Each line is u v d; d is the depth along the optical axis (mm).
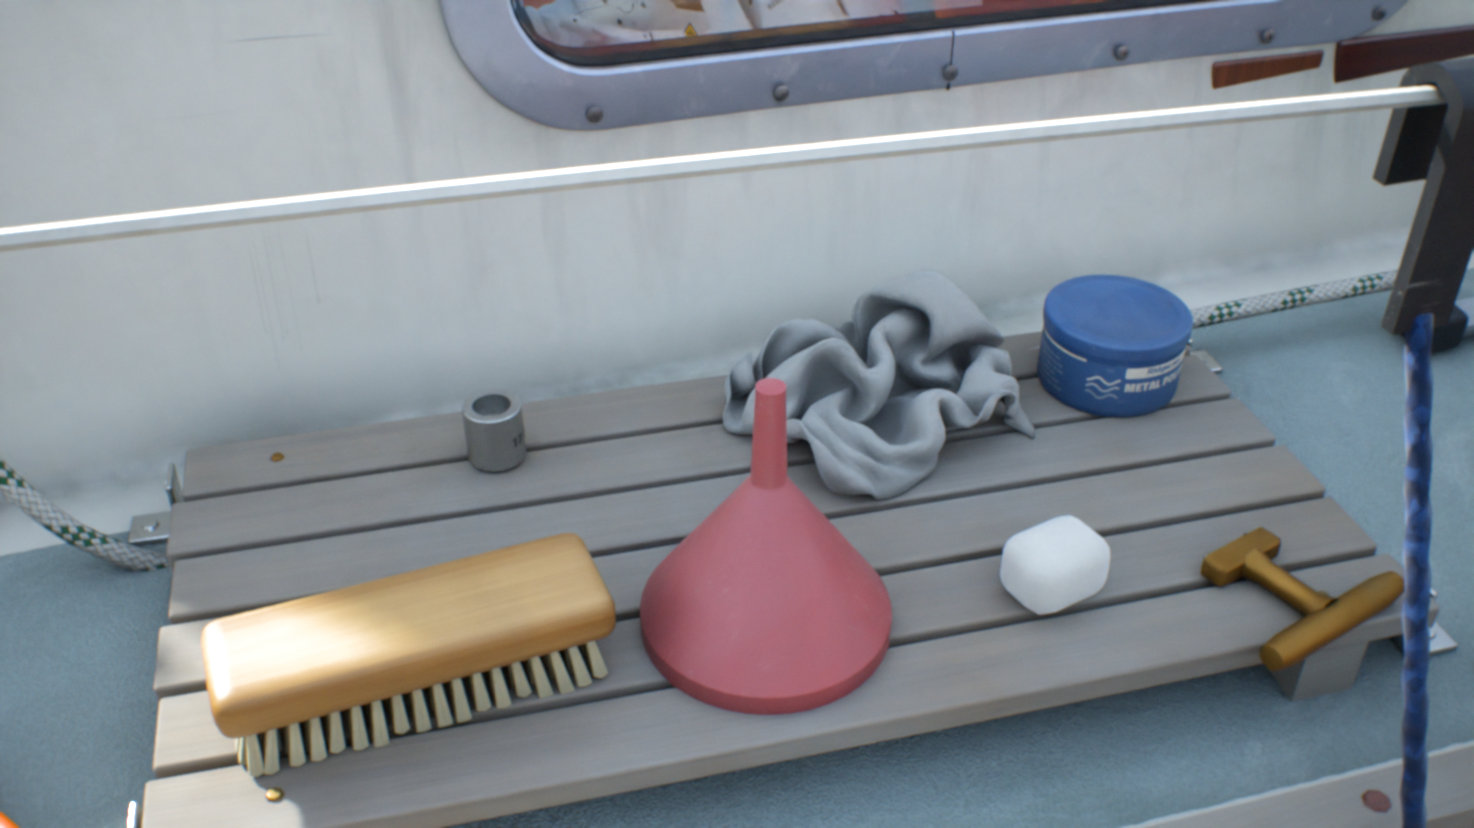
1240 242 923
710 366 836
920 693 587
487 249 770
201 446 766
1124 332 739
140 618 677
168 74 683
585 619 564
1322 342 864
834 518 690
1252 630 618
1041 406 760
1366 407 814
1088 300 766
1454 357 853
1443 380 835
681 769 561
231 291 737
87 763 610
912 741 626
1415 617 502
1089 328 742
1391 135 459
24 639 665
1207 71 861
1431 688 651
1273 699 645
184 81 687
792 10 776
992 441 734
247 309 743
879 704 582
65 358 724
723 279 820
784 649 572
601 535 671
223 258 728
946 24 797
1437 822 549
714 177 792
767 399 547
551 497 697
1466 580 705
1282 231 929
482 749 562
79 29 663
